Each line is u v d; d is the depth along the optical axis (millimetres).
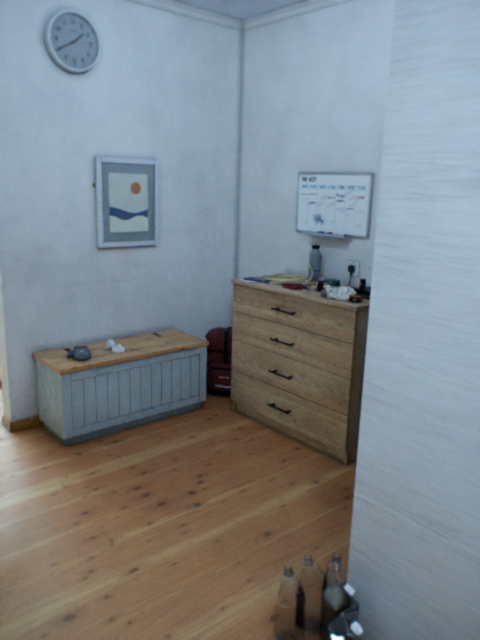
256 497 2602
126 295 3527
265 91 3628
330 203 3327
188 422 3400
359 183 3152
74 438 3070
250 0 3272
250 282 3301
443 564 1461
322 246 3433
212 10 3480
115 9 3130
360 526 1661
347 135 3187
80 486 2652
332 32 3174
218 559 2163
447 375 1382
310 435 3074
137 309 3599
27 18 2845
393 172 1423
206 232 3839
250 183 3847
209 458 2960
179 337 3581
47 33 2881
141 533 2309
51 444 3065
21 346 3151
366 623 1692
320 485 2723
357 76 3086
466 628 1433
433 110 1320
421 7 1310
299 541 2287
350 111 3150
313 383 3006
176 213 3652
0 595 1943
